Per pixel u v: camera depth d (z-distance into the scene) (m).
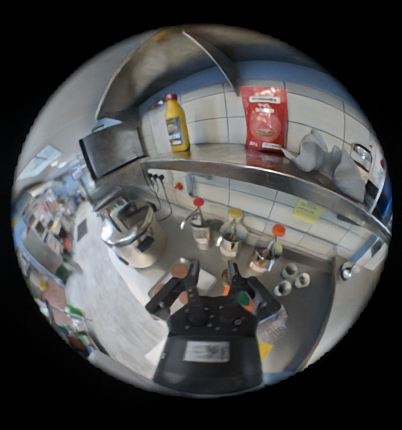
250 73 0.137
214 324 0.062
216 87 0.225
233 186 0.466
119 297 0.998
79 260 1.399
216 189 0.533
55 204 1.683
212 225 0.518
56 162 0.974
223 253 0.509
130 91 0.218
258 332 0.237
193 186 0.613
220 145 0.322
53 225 1.154
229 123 0.306
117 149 0.498
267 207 0.421
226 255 0.501
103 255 1.561
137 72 0.114
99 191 1.132
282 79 0.099
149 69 0.120
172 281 0.118
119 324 0.670
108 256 1.549
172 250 0.638
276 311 0.060
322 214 0.266
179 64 0.131
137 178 0.721
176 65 0.134
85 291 0.908
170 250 0.639
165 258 0.598
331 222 0.246
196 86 0.250
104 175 0.513
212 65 0.150
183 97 0.304
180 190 0.610
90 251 1.619
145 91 0.271
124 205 0.581
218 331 0.054
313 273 0.356
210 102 0.279
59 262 0.819
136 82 0.171
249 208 0.482
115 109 0.321
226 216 0.605
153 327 0.742
